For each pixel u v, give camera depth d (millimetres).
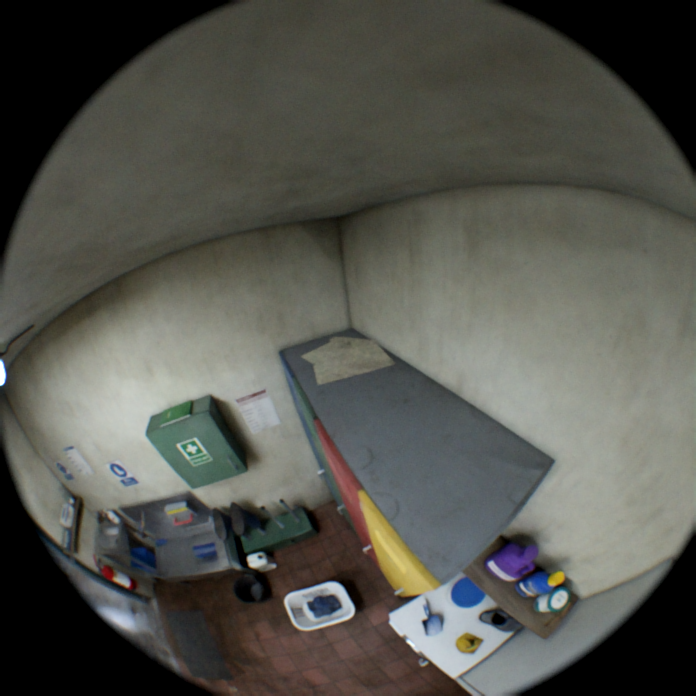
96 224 120
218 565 1059
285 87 78
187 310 863
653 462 157
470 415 649
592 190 196
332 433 649
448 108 117
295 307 1160
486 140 171
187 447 911
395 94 103
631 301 209
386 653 593
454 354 705
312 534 1646
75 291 308
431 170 331
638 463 198
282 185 347
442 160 271
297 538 1562
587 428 342
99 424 665
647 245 139
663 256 113
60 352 420
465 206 476
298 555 1480
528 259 392
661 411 158
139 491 900
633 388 229
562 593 240
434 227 594
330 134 176
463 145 200
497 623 391
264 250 963
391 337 1016
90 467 611
